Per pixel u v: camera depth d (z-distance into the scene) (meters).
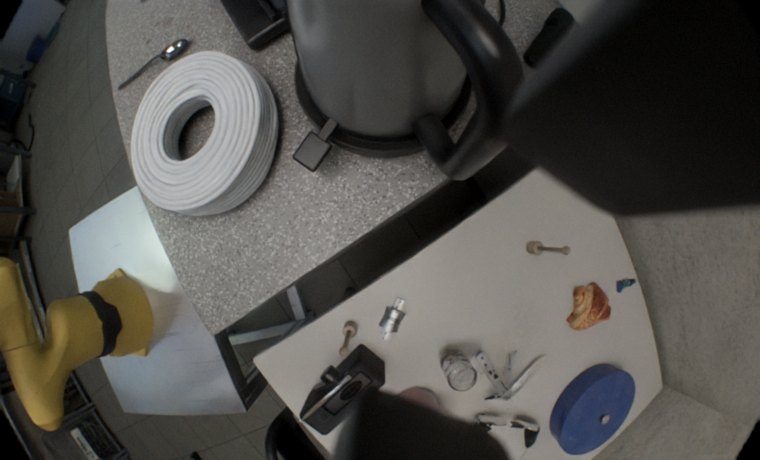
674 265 0.371
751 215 0.160
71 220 1.203
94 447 0.933
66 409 0.870
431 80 0.195
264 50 0.314
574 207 0.471
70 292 1.193
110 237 0.488
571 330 0.466
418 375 0.464
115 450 1.106
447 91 0.227
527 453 0.460
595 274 0.469
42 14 0.845
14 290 0.161
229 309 0.307
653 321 0.487
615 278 0.469
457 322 0.466
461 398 0.463
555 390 0.464
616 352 0.465
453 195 1.213
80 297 0.335
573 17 0.284
